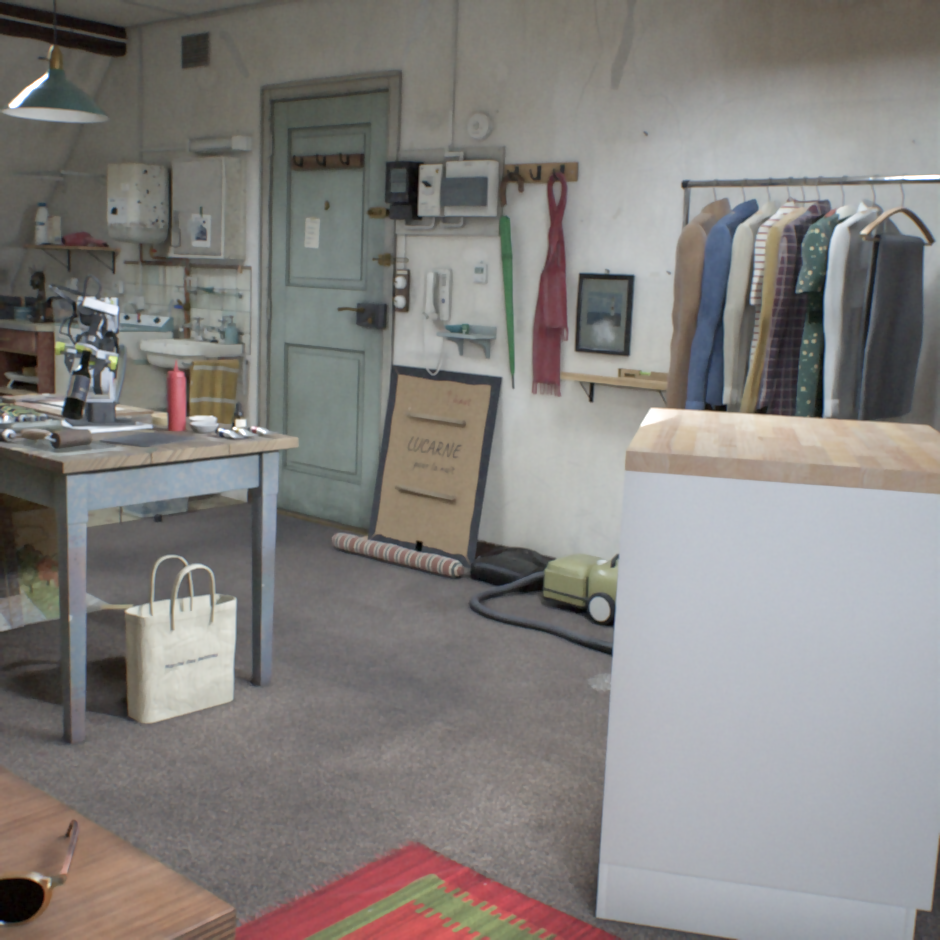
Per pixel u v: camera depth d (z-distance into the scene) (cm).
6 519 389.7
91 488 295.5
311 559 500.7
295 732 314.0
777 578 211.5
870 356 346.0
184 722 317.7
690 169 426.6
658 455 212.9
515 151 478.0
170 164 630.6
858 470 205.7
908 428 266.4
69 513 289.7
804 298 366.3
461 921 225.1
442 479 510.6
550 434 480.1
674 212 432.6
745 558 212.2
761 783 217.8
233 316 598.0
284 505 595.5
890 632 208.6
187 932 88.0
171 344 582.3
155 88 632.9
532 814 271.8
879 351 349.5
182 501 580.4
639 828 224.3
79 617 296.3
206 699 328.1
